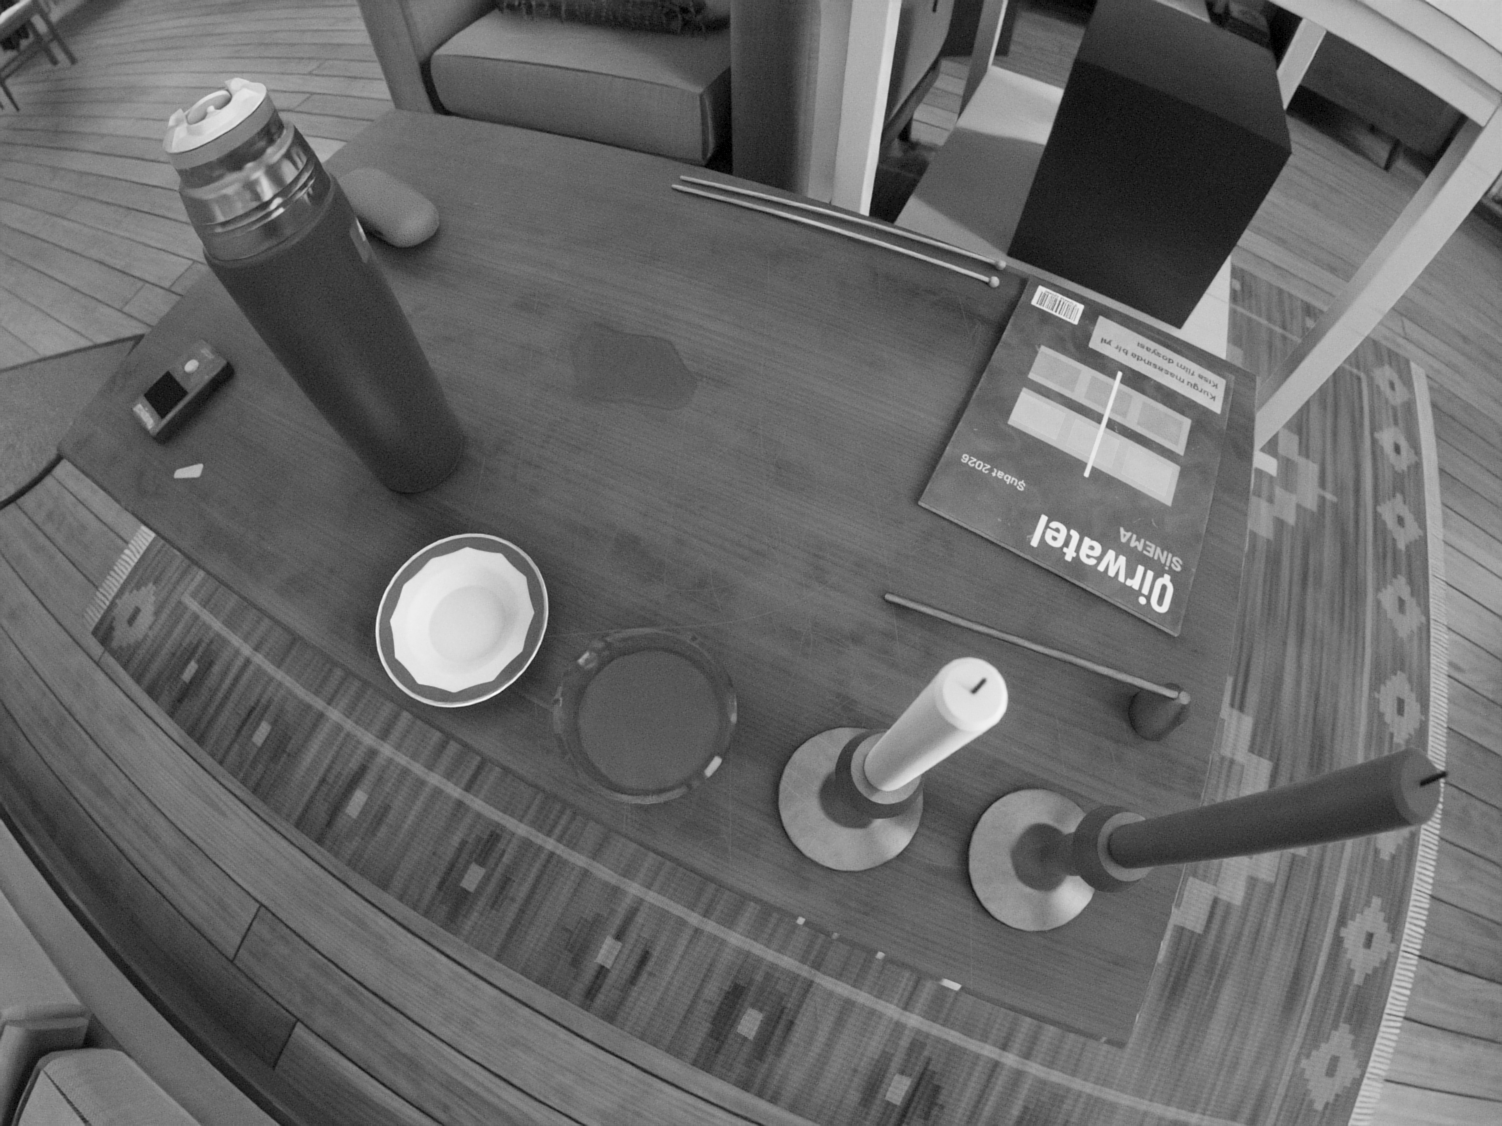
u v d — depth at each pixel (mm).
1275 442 1099
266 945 746
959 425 522
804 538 486
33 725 848
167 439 526
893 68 956
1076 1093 687
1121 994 357
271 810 824
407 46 864
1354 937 742
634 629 456
